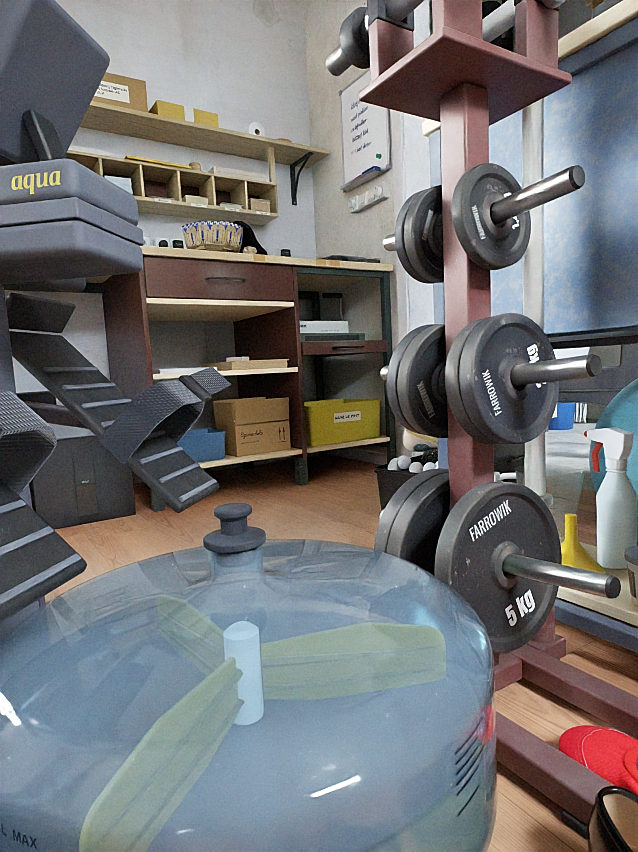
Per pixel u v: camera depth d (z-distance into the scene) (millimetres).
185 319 2420
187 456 696
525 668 778
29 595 365
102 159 2173
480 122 684
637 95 705
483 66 637
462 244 653
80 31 472
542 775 574
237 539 473
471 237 641
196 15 2501
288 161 2735
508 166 872
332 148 2692
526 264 781
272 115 2725
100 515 1830
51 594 1221
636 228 719
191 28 2492
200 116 2336
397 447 2495
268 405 2139
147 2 2387
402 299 2351
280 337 2263
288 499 1996
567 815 552
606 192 747
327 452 2990
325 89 2693
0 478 432
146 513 1903
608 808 496
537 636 822
